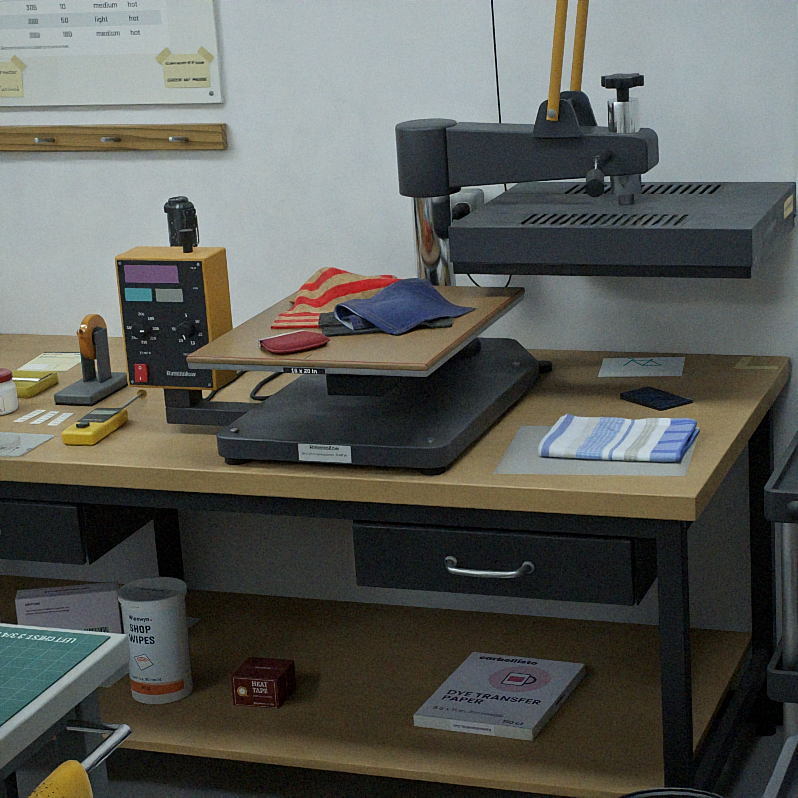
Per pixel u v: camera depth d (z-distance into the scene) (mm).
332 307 3412
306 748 3520
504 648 3884
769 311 3727
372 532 3262
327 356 3151
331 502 3276
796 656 3099
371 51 3856
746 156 3662
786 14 3568
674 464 3166
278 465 3295
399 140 3600
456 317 3341
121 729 2222
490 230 3411
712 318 3768
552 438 3257
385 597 4176
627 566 3123
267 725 3620
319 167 3960
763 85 3616
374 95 3879
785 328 3725
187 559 4318
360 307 3303
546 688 3642
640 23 3662
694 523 3893
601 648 3854
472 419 3299
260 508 3326
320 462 3243
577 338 3872
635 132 3475
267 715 3661
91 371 3809
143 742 3592
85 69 4065
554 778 3350
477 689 3657
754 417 3425
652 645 3852
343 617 4089
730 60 3624
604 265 3361
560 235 3370
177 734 3609
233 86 3976
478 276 3907
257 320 3412
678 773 3185
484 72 3790
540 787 3336
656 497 3037
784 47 3585
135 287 3431
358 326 3281
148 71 4018
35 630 2343
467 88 3810
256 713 3673
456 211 3784
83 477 3384
